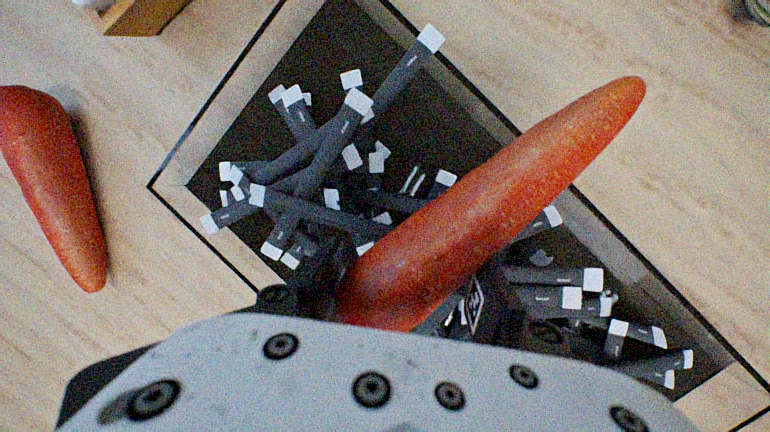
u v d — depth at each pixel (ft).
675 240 0.575
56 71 0.686
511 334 0.278
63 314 0.802
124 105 0.678
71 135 0.663
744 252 0.563
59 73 0.686
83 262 0.677
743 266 0.567
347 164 0.489
